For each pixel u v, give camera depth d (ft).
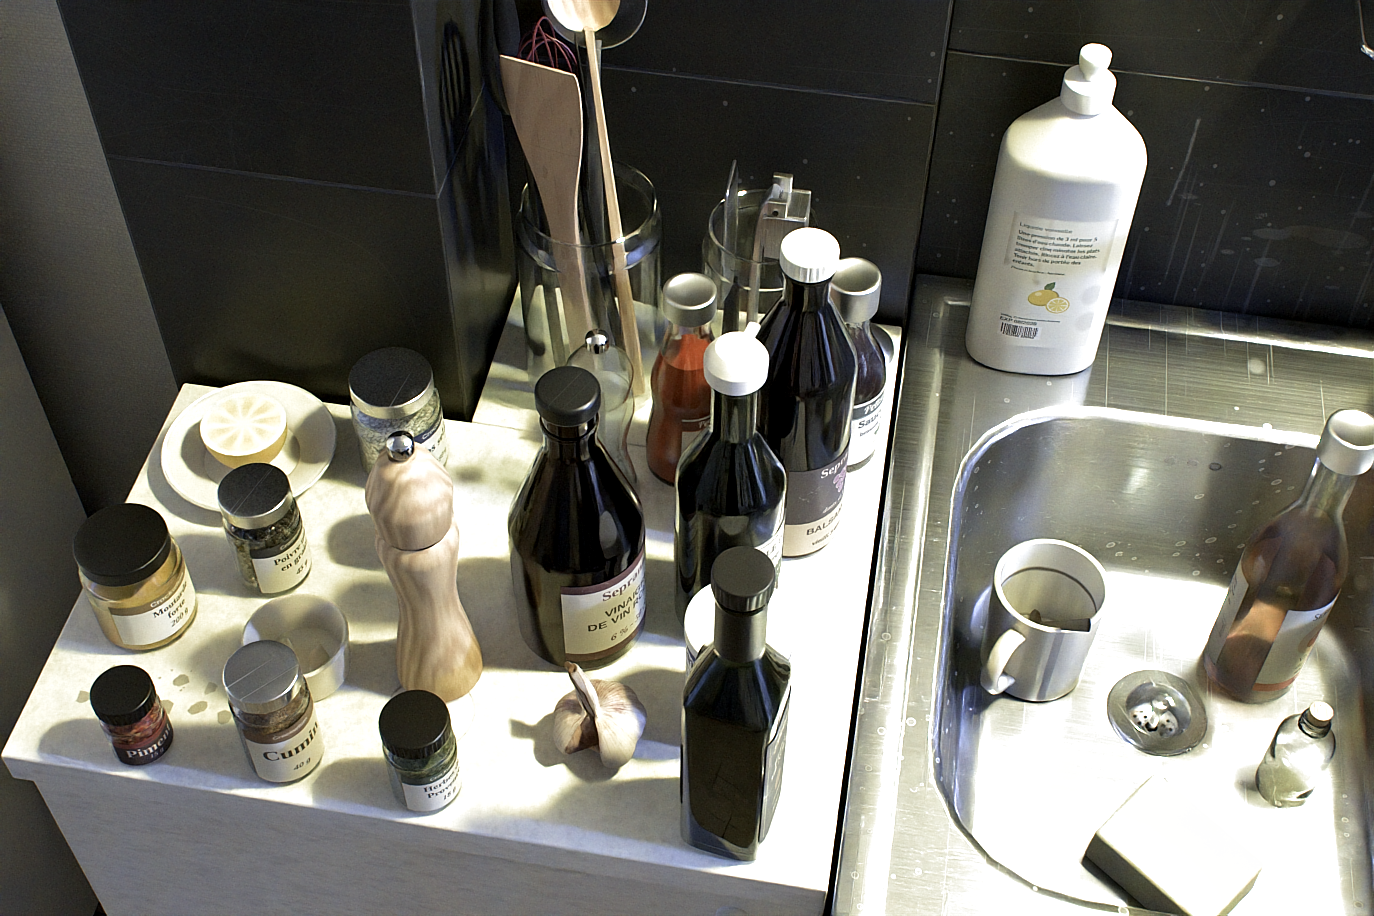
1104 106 3.658
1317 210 4.090
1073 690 4.249
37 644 5.474
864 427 3.886
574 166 3.522
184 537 3.863
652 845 3.387
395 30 3.289
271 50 3.377
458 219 3.778
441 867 3.628
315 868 3.736
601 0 3.605
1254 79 3.853
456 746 3.364
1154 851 3.843
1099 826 4.010
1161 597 4.422
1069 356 4.161
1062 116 3.695
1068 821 4.018
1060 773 4.099
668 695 3.609
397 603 3.753
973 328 4.184
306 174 3.609
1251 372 4.232
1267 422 4.128
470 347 4.046
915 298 4.373
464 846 3.450
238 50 3.391
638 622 3.632
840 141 3.930
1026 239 3.884
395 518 3.139
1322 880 3.926
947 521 3.925
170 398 5.427
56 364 5.398
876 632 3.716
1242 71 3.842
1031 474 4.263
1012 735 4.163
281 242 3.773
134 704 3.347
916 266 4.438
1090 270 3.936
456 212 3.753
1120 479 4.273
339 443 4.045
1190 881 3.797
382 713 3.286
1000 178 3.833
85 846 3.854
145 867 3.884
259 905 3.932
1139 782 4.087
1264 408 4.157
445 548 3.254
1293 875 3.934
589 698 3.411
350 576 3.798
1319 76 3.818
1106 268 3.950
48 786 3.660
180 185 3.696
